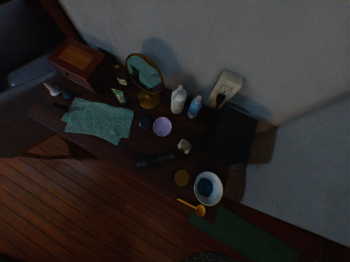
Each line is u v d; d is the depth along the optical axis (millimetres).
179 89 471
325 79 322
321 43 272
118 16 459
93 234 1106
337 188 274
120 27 497
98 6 464
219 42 369
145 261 1065
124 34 517
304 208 316
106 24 518
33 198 1167
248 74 408
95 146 566
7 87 925
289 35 285
